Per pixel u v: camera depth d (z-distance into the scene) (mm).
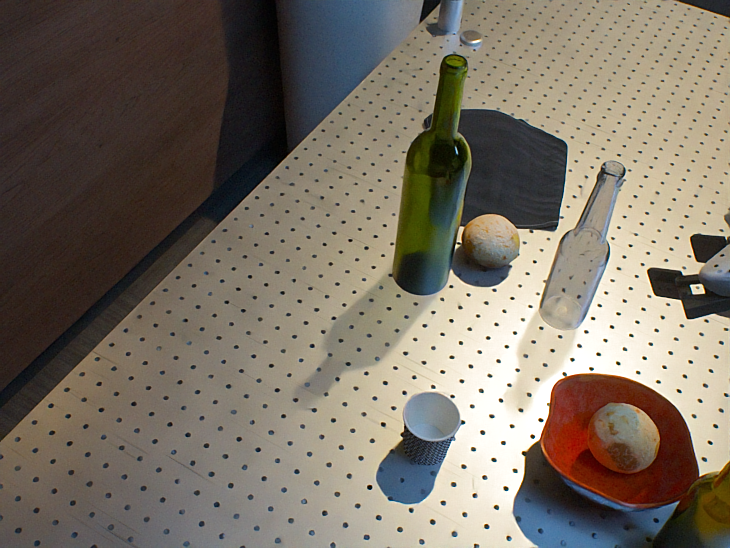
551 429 929
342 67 1881
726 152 1322
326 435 953
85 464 913
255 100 2115
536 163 1251
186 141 1922
